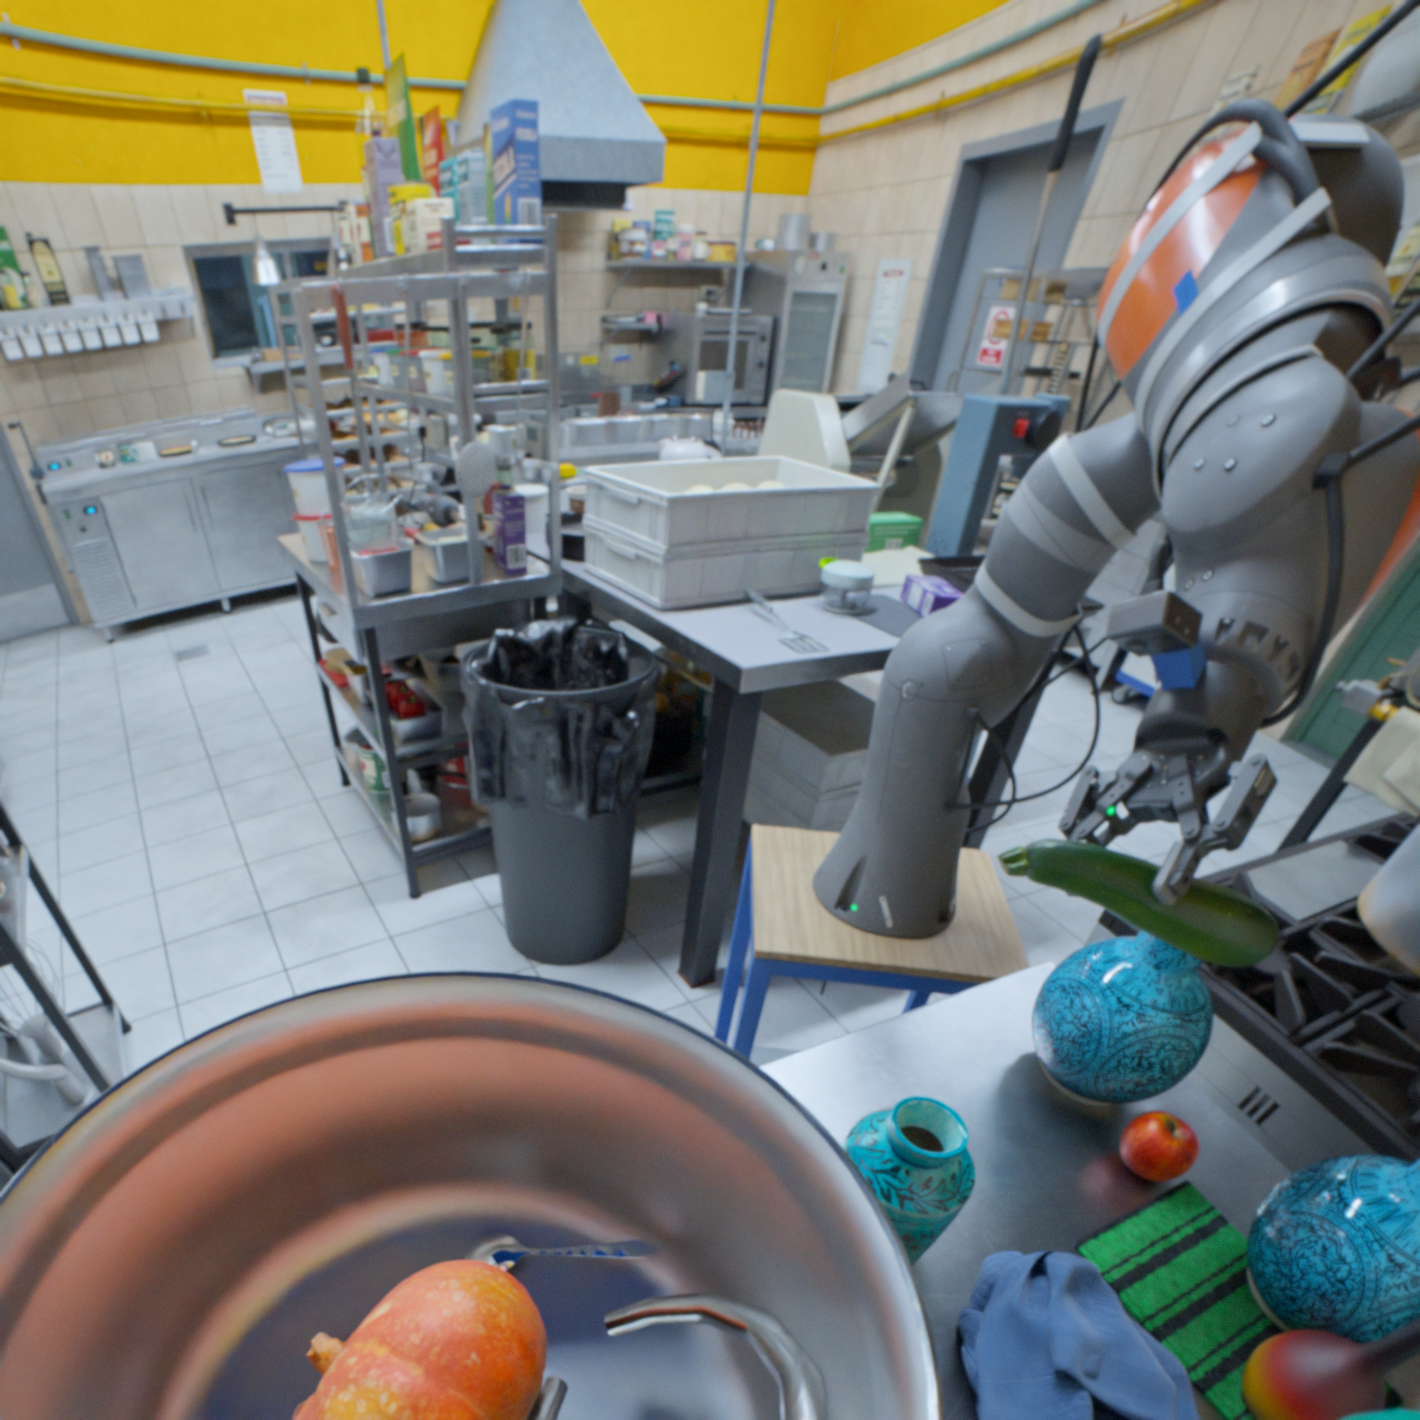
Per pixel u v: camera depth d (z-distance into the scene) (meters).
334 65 3.178
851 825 1.138
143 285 3.339
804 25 3.689
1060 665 3.836
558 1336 0.534
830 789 2.086
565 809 1.809
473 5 3.222
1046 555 0.730
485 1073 0.494
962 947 1.158
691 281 4.358
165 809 2.934
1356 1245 0.508
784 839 1.337
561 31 3.133
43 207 3.131
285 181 3.365
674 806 2.820
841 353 4.536
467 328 1.363
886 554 1.965
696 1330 0.527
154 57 2.978
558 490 1.702
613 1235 0.565
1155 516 2.936
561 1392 0.466
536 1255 0.570
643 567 1.628
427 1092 0.508
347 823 2.799
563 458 3.188
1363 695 1.272
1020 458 1.875
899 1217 0.556
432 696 2.184
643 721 1.772
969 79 3.325
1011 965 1.133
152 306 3.372
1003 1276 0.602
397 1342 0.351
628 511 1.585
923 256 3.794
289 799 2.928
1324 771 3.212
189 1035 2.147
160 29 2.959
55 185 3.103
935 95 3.459
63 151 3.054
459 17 3.228
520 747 1.710
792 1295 0.430
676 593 1.623
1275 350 0.409
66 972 2.341
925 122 3.530
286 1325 0.540
